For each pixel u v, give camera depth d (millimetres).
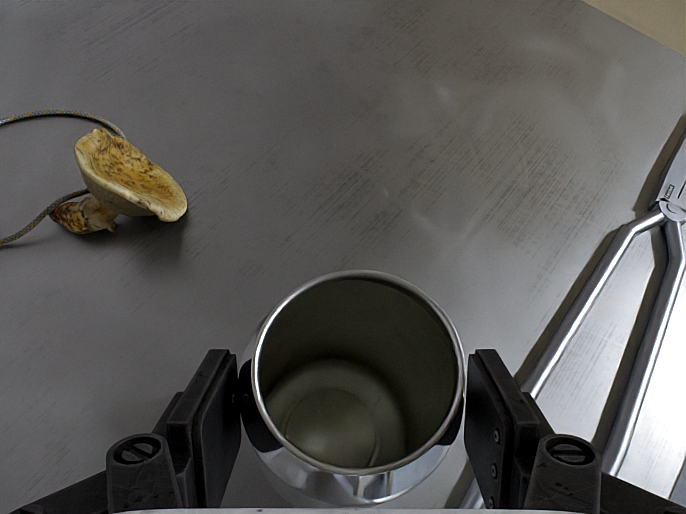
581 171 326
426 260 285
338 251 283
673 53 390
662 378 265
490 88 353
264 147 312
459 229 297
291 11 372
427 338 178
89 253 269
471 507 220
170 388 241
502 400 122
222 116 320
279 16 368
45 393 234
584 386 259
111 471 100
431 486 231
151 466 102
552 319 275
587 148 335
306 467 131
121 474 100
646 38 395
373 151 318
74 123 308
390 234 291
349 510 81
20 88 316
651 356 261
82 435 228
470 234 296
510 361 262
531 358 264
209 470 121
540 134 337
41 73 324
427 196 305
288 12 371
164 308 259
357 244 286
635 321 279
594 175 325
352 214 295
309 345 222
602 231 305
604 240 302
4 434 225
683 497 1052
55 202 265
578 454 107
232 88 332
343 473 124
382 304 182
